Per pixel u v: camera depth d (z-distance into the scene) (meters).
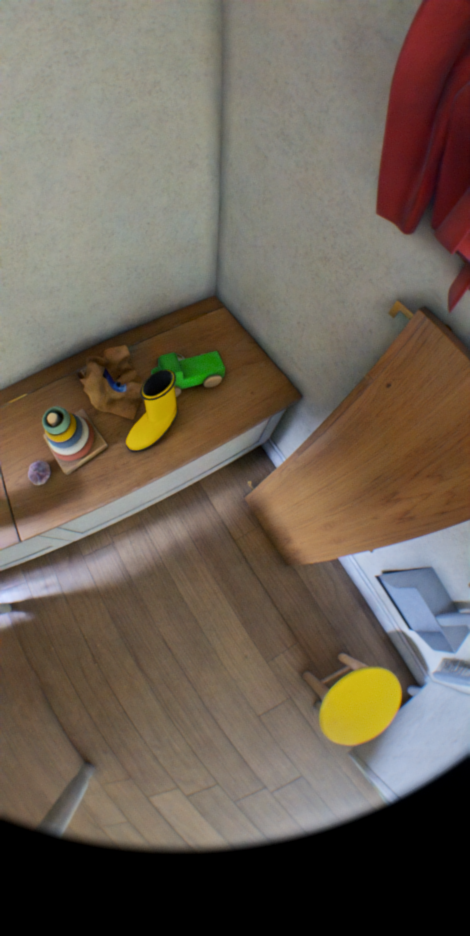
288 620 0.787
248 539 0.960
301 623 0.775
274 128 0.427
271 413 0.739
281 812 0.323
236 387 0.785
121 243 0.675
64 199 0.526
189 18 0.322
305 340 0.660
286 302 0.663
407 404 0.385
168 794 0.415
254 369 0.813
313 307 0.587
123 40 0.325
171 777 0.463
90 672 0.708
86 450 0.670
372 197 0.346
